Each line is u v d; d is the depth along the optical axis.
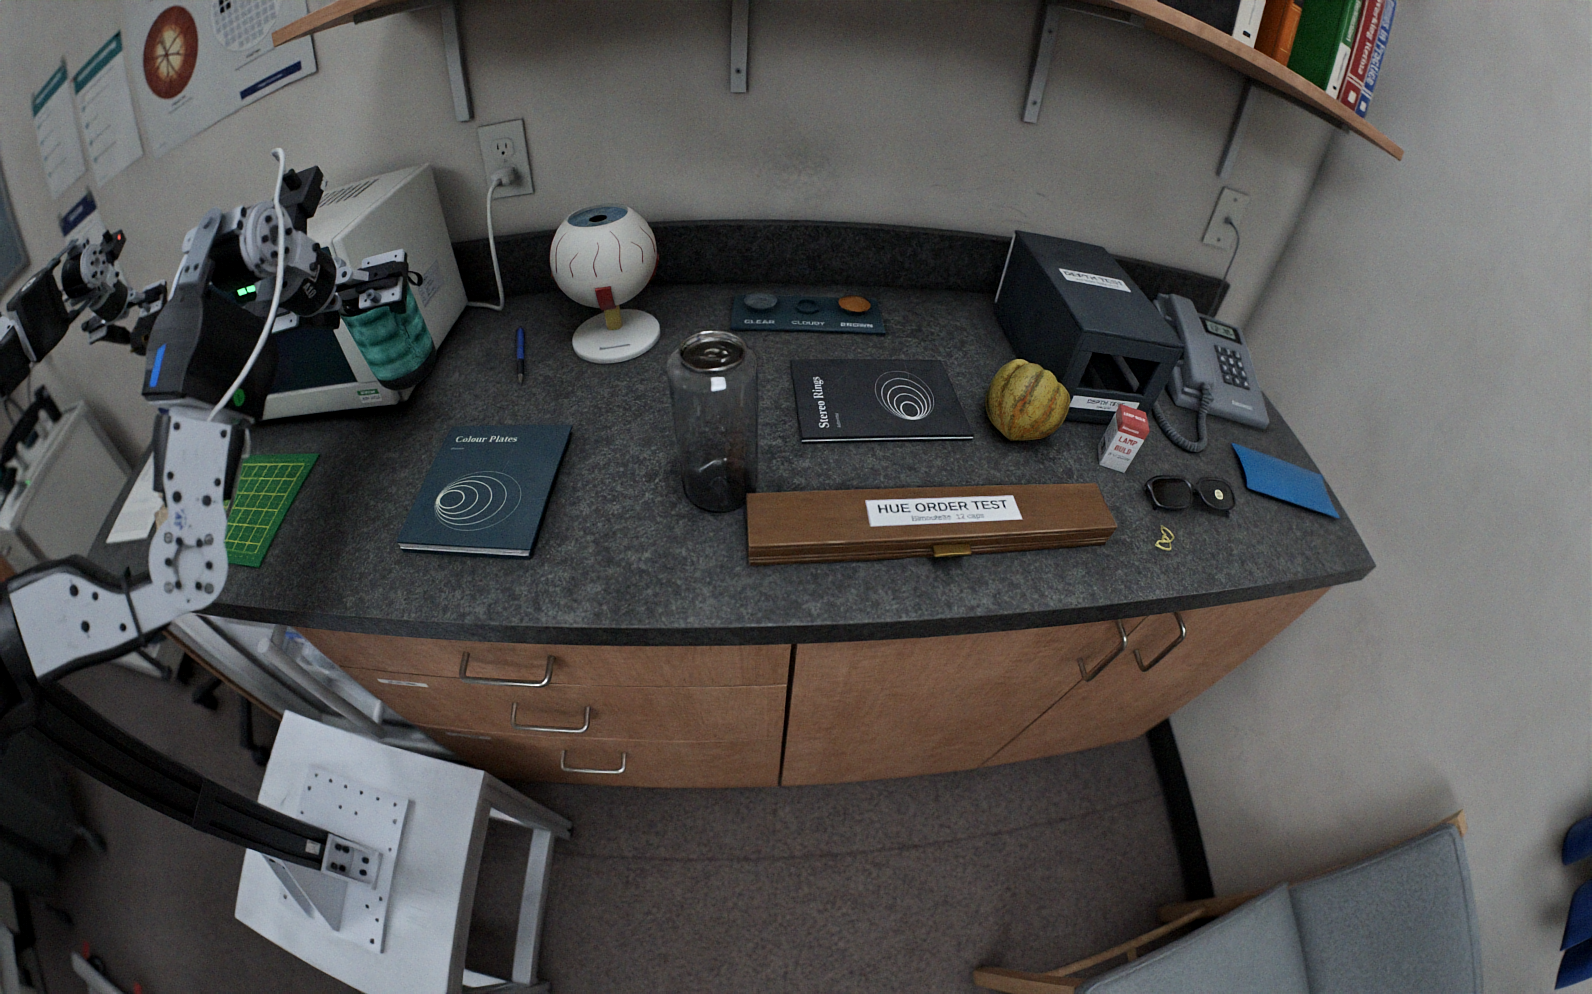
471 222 0.710
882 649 0.591
